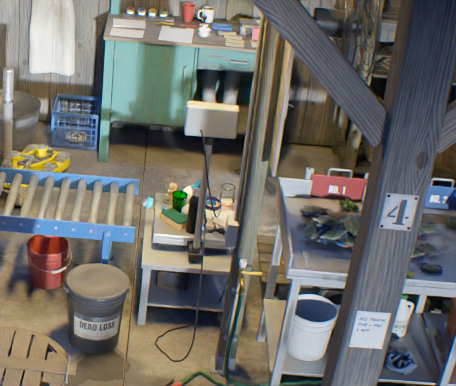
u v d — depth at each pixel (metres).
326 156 7.051
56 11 6.909
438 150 2.532
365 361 2.835
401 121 2.459
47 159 6.659
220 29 6.626
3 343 3.744
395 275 2.679
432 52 2.356
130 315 5.379
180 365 4.984
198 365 4.984
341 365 2.855
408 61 2.379
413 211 2.573
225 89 6.829
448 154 6.559
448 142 2.516
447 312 5.359
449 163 6.586
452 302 4.670
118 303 4.927
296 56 6.857
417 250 4.286
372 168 2.651
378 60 6.442
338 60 2.463
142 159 6.963
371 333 2.782
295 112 7.063
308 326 4.453
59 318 5.332
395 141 2.488
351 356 2.834
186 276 5.284
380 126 2.529
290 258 4.141
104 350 5.058
